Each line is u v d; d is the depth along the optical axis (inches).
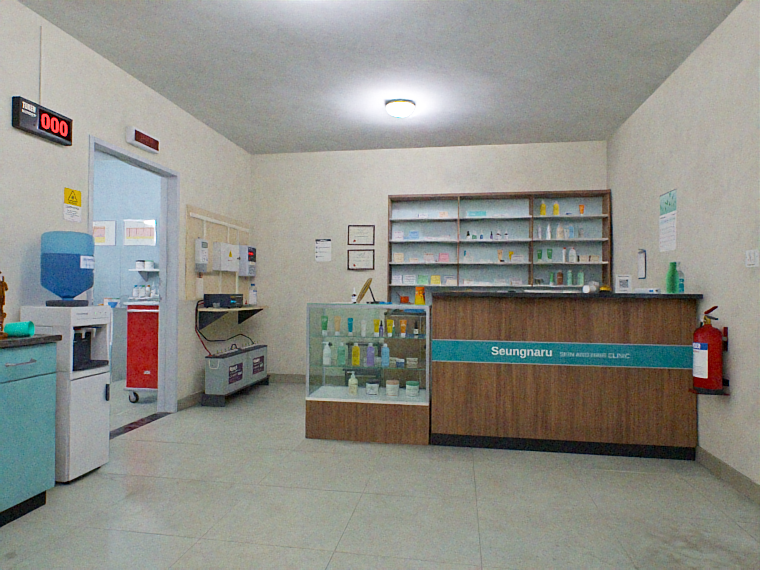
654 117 154.74
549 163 208.74
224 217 203.67
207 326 191.74
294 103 167.23
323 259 224.44
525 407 131.41
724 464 111.95
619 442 127.47
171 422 157.13
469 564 76.68
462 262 205.08
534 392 131.08
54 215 119.12
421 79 147.47
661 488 107.09
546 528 88.51
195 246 180.81
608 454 128.31
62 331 106.25
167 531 86.28
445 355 134.89
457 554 79.52
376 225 220.63
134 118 148.08
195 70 142.66
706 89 122.06
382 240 220.10
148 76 146.94
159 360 170.58
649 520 91.97
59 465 105.96
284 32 121.22
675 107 139.64
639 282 166.76
